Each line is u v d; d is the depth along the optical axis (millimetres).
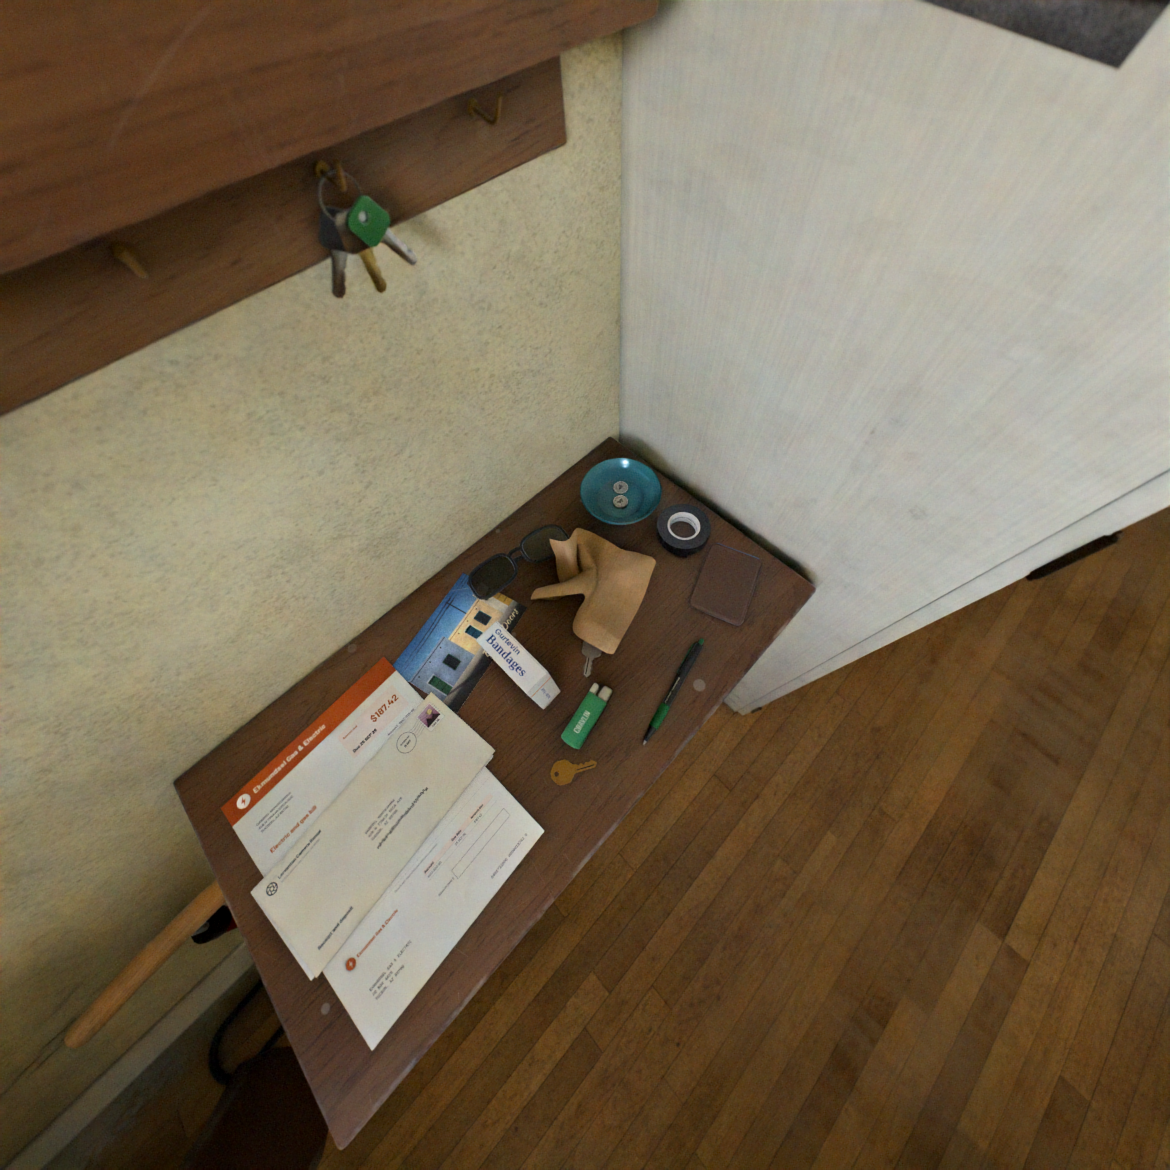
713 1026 951
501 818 451
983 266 267
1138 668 1259
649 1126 887
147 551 321
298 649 497
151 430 278
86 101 133
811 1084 906
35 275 202
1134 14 183
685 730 486
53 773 379
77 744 378
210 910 562
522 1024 964
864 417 386
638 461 627
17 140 130
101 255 212
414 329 359
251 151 168
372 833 448
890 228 287
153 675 388
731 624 540
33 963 512
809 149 291
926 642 1315
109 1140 905
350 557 466
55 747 365
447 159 289
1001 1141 861
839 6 241
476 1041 954
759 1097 900
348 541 450
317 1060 376
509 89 290
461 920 414
